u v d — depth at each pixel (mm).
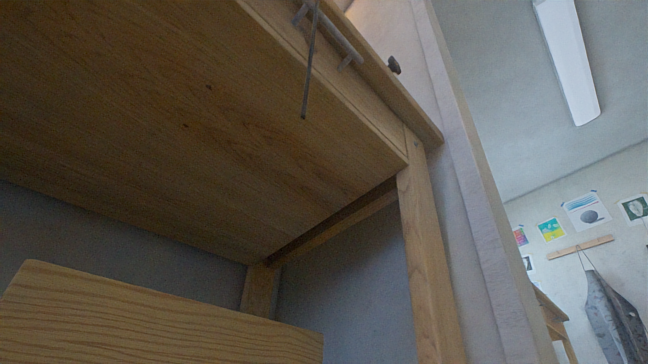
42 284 282
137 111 488
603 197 2720
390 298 699
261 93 465
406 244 527
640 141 2668
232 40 400
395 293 693
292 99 475
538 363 436
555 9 1741
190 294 864
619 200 2623
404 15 1195
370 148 563
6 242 629
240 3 367
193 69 432
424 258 490
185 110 488
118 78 441
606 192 2718
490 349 501
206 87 455
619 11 1807
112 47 405
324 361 779
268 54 416
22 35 391
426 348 425
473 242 598
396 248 745
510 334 477
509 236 628
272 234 814
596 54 2020
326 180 635
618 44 1968
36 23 379
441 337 431
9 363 250
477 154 716
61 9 367
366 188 659
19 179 617
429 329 433
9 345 254
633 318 2278
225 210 719
